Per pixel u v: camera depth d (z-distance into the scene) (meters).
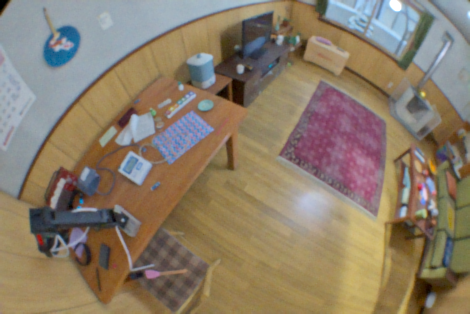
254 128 1.778
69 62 0.412
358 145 1.714
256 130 1.767
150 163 0.780
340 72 2.253
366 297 0.966
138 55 0.817
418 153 1.196
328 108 1.955
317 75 2.309
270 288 1.116
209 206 1.420
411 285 0.875
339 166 1.588
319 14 1.891
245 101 1.703
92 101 0.705
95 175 0.693
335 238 1.281
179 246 0.866
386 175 1.548
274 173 1.557
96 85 0.672
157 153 0.805
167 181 0.741
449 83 0.847
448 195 0.935
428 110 1.372
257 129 1.773
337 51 2.017
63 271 0.381
